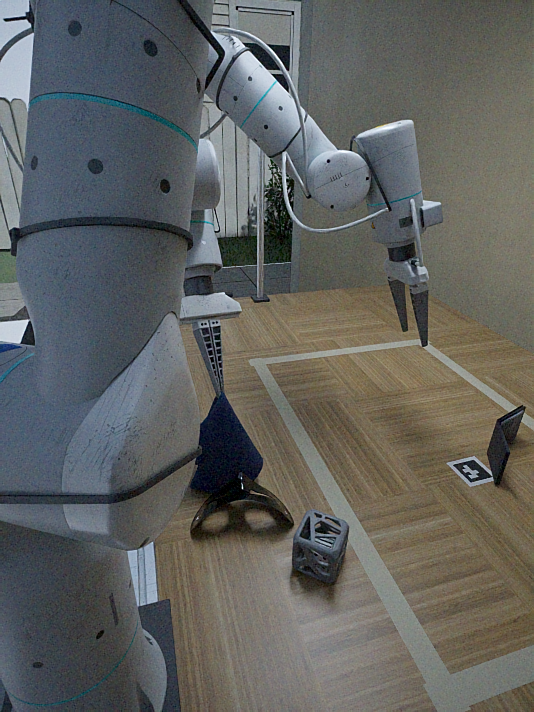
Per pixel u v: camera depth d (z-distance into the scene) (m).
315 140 0.849
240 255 5.112
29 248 0.258
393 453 0.933
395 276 0.877
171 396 0.282
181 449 0.310
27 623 0.334
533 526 0.772
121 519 0.250
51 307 0.254
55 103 0.248
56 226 0.249
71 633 0.356
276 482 0.853
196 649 0.585
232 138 5.200
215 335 0.773
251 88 0.789
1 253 4.996
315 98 3.018
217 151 5.219
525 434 0.998
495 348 1.375
